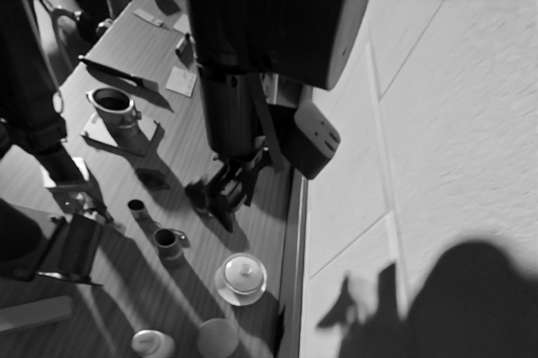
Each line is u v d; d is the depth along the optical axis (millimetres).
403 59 246
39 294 371
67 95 517
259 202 583
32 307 345
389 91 261
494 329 118
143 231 462
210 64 144
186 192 198
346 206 311
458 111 165
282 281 512
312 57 113
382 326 198
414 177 196
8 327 329
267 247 543
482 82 151
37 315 344
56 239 407
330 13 97
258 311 479
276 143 163
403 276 188
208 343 377
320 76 120
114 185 477
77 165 449
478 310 127
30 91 268
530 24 129
